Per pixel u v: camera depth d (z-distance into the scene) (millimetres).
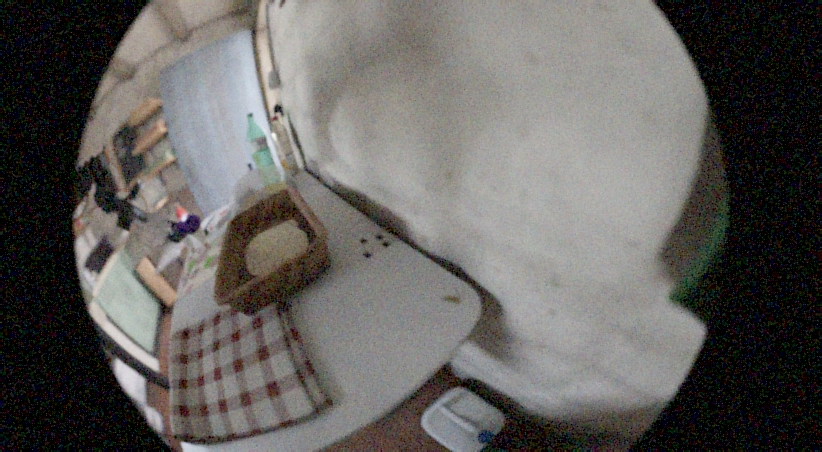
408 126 185
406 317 193
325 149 434
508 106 108
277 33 342
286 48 331
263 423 68
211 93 755
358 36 163
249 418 66
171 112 525
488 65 96
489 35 79
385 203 314
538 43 60
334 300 219
